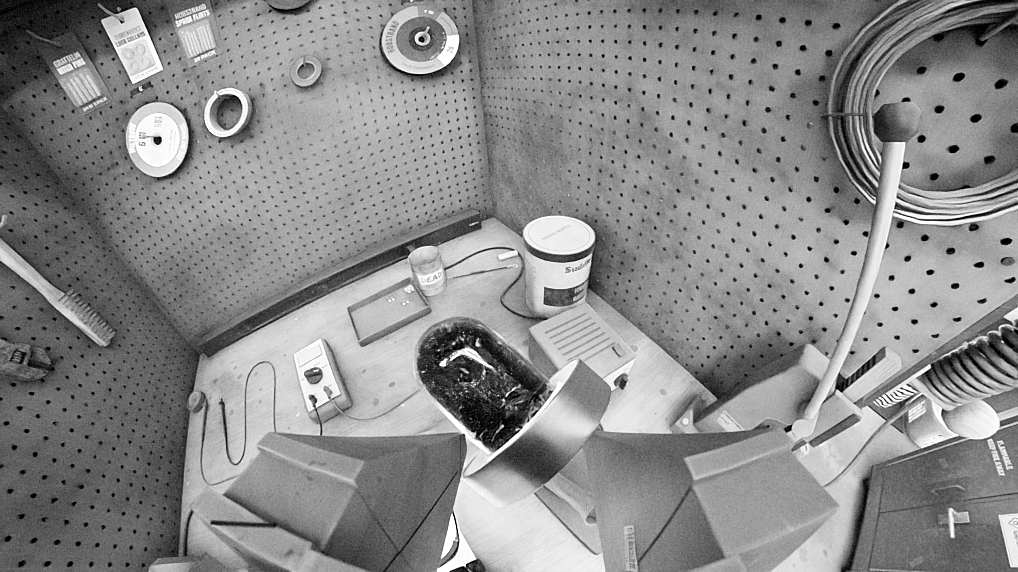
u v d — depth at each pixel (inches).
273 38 12.80
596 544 10.44
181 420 14.28
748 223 10.78
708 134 10.71
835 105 4.40
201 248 17.74
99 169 8.34
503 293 25.43
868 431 28.89
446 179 29.77
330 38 15.54
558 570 9.89
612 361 15.85
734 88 8.20
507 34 18.49
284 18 12.61
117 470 6.50
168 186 13.18
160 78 8.82
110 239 10.80
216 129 12.91
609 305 23.71
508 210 31.98
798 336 9.51
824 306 7.85
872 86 2.94
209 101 11.44
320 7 13.30
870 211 4.96
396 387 19.44
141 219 12.41
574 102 17.34
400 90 21.87
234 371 20.06
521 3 15.29
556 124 19.91
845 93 3.93
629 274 20.33
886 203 2.98
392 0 15.91
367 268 28.61
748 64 6.97
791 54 5.19
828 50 4.02
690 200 13.52
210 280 19.60
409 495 2.19
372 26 16.72
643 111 13.37
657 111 12.72
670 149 13.17
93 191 8.54
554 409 3.91
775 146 7.86
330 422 17.16
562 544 11.05
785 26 4.76
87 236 8.67
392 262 29.92
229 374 19.75
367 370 20.57
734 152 9.91
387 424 17.27
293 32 13.45
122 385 9.39
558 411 3.90
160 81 8.93
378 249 29.00
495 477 3.74
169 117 10.41
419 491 2.44
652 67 11.24
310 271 26.46
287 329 24.10
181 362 17.57
